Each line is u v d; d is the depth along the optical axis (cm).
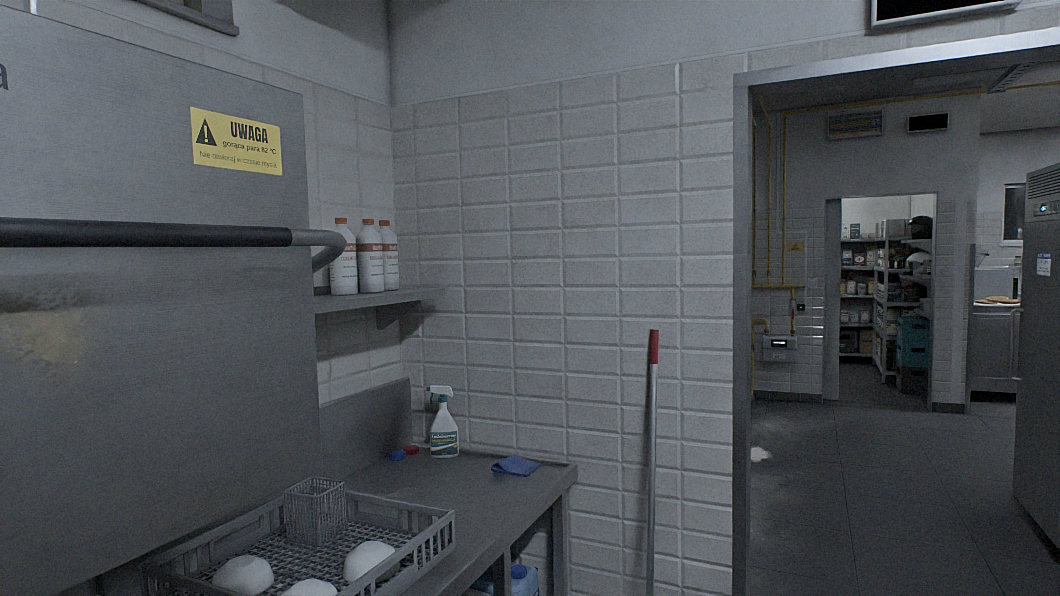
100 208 70.3
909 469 432.7
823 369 631.3
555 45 202.5
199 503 82.2
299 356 98.1
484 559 150.8
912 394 647.1
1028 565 300.9
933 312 571.2
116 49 71.7
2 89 61.7
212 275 83.6
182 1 176.3
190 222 80.6
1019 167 759.5
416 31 225.1
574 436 211.6
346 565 138.9
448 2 218.3
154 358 76.3
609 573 210.3
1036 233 322.8
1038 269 319.2
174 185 78.5
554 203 207.4
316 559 149.0
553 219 208.1
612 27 193.8
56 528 66.6
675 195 189.8
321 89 199.6
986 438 496.5
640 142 193.1
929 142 561.6
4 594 62.3
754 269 628.1
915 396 638.4
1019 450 344.3
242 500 88.5
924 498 383.0
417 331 236.5
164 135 77.2
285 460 95.7
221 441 85.2
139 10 145.4
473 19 214.6
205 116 82.3
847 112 579.5
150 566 129.4
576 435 211.2
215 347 84.2
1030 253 331.2
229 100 85.7
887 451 471.4
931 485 403.2
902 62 161.3
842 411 587.9
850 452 471.3
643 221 194.8
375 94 224.3
